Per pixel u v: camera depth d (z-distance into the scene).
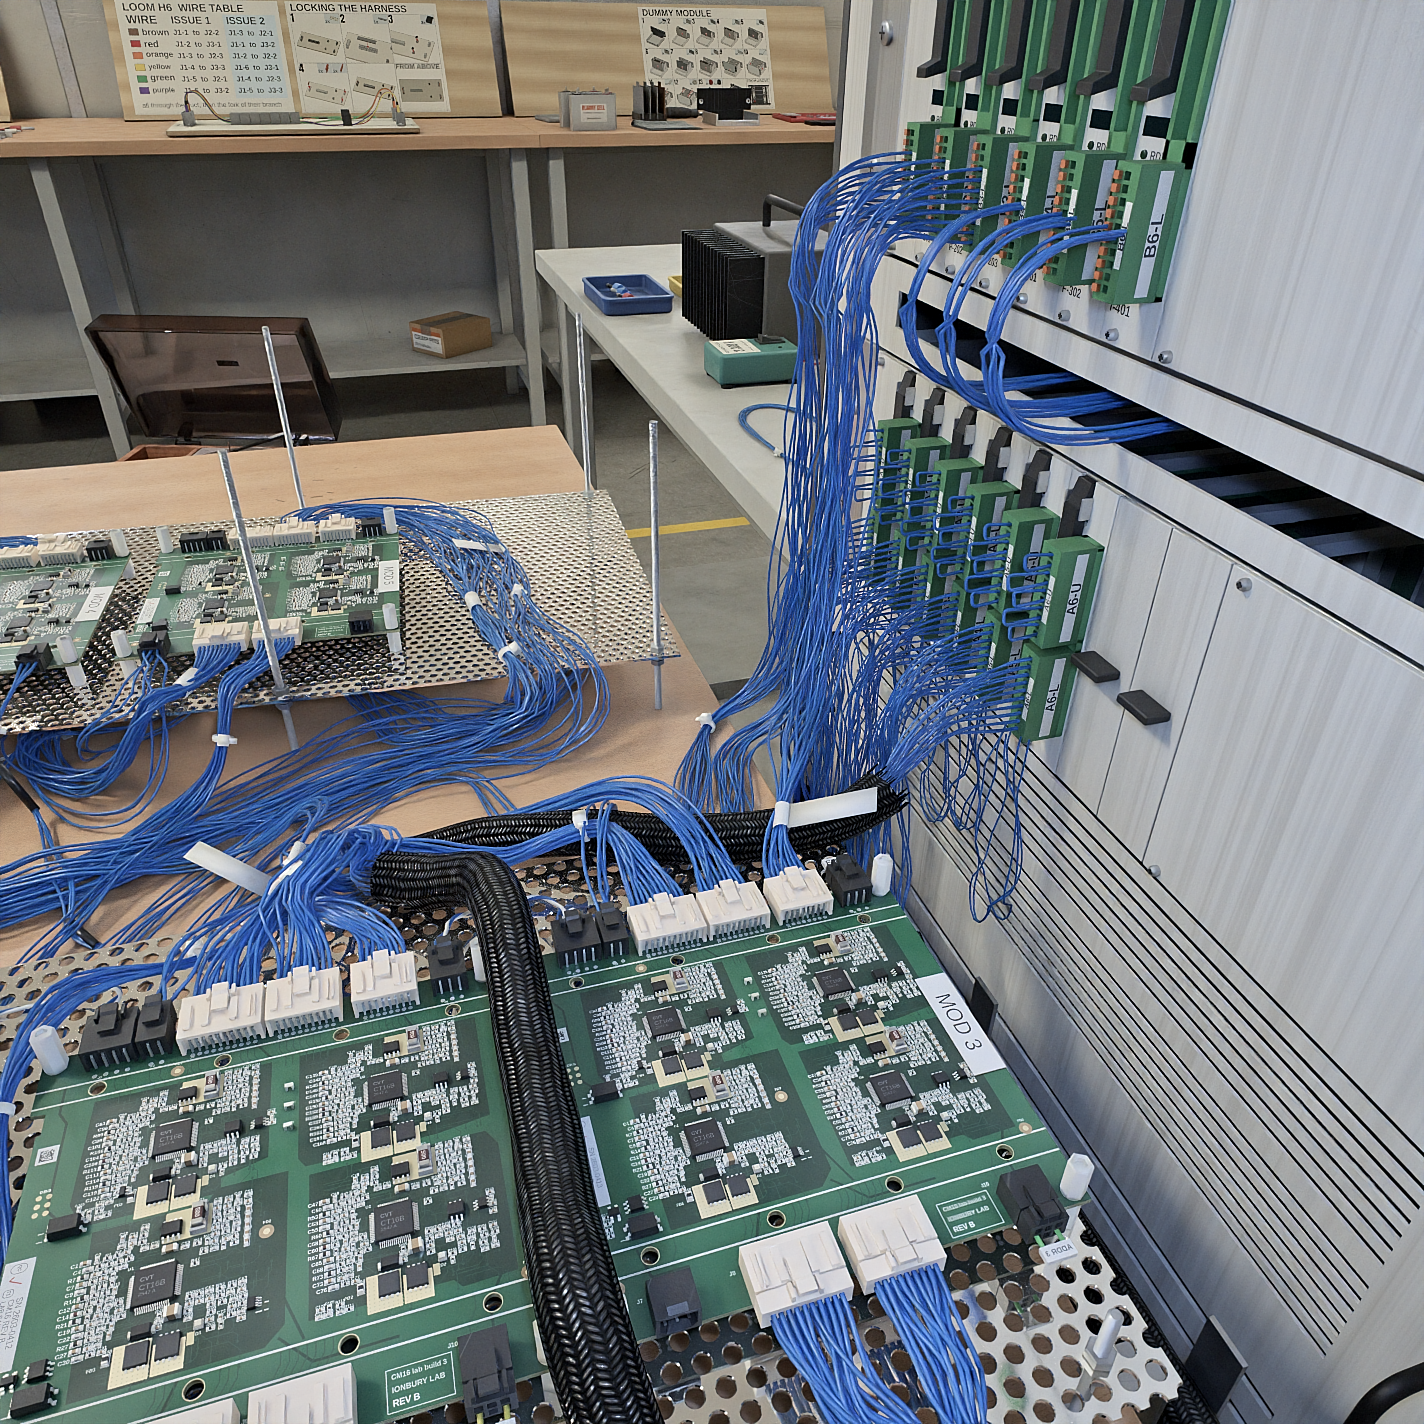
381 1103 0.312
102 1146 0.300
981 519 0.459
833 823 0.421
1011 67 0.407
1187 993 0.402
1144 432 0.387
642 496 2.961
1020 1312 0.277
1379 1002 0.317
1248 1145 0.384
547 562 0.653
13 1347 0.254
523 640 0.562
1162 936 0.411
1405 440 0.282
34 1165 0.294
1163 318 0.360
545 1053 0.303
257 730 0.561
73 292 2.701
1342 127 0.285
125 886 0.460
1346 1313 0.349
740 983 0.353
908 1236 0.271
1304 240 0.302
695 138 2.900
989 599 0.459
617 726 0.568
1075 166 0.362
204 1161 0.296
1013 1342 0.271
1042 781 0.476
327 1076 0.320
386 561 0.618
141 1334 0.256
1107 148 0.369
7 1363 0.251
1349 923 0.324
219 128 2.635
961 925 0.575
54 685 0.528
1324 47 0.287
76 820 0.497
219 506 0.815
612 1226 0.282
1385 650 0.300
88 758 0.538
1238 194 0.322
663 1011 0.341
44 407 3.563
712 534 2.748
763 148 3.565
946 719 0.436
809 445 0.518
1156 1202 0.442
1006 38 0.417
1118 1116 0.459
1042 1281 0.320
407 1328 0.259
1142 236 0.345
